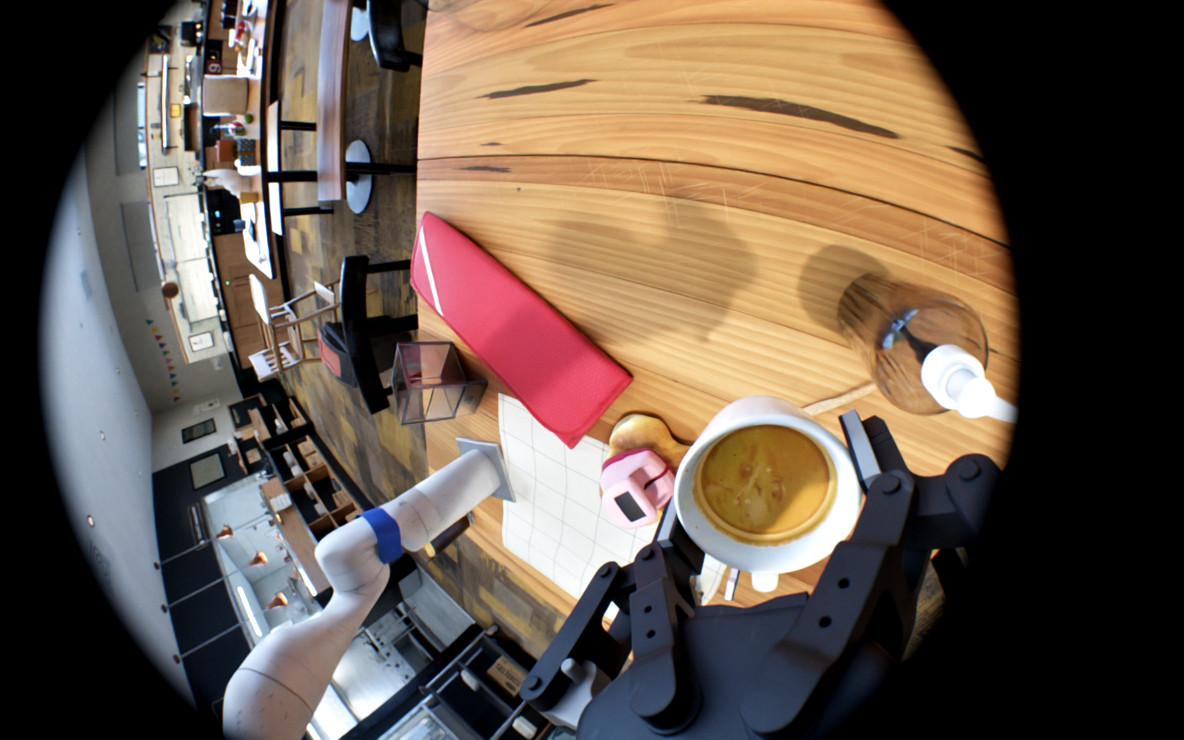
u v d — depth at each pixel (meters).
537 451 0.529
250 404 5.939
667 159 0.293
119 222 3.652
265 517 6.056
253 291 1.933
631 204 0.329
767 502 0.105
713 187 0.274
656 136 0.291
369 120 1.824
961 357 0.086
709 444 0.104
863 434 0.076
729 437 0.111
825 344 0.247
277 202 2.107
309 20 2.114
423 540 0.474
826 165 0.208
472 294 0.475
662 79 0.268
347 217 2.313
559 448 0.495
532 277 0.439
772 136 0.228
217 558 3.061
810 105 0.199
